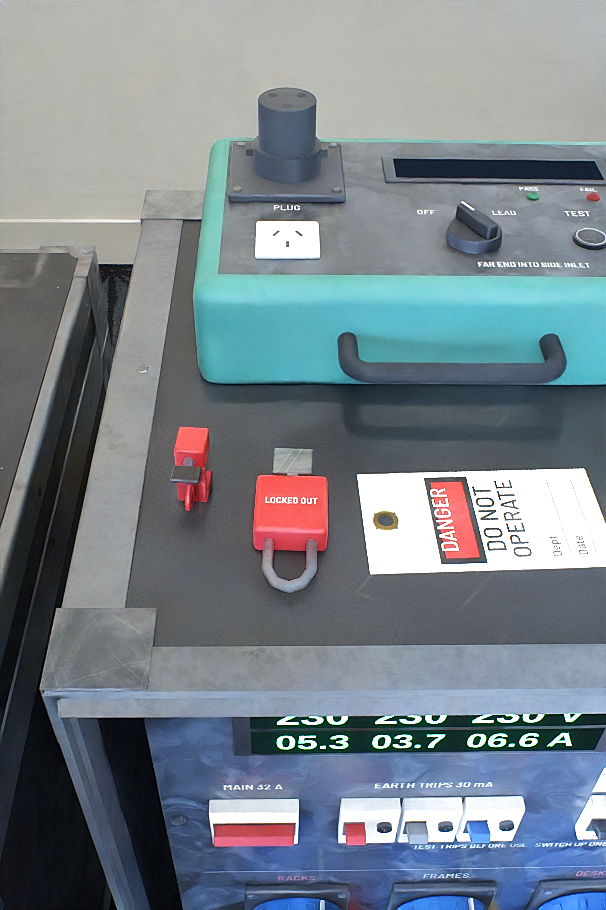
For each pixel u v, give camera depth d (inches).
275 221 21.96
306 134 22.62
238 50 64.04
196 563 18.36
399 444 20.97
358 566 18.38
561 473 20.33
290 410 21.73
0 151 68.86
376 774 20.79
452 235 21.45
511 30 63.42
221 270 20.64
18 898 22.57
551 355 20.60
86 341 30.73
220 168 24.20
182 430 19.08
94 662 16.53
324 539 18.32
